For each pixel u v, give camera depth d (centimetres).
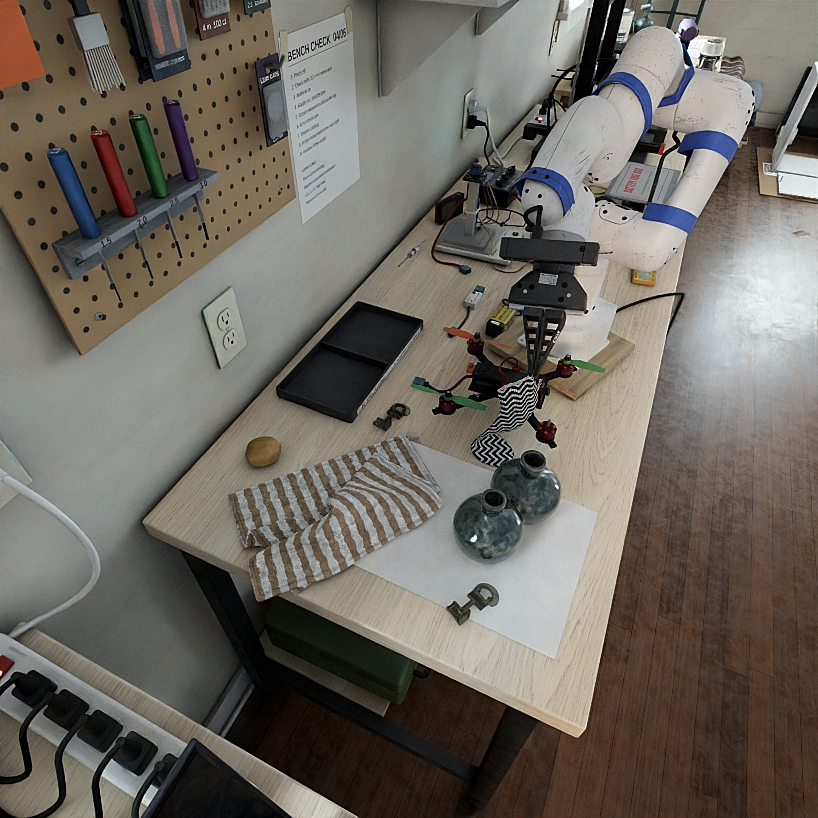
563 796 120.5
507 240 72.7
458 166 163.6
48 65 48.9
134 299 65.7
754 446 191.5
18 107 47.8
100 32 49.2
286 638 116.3
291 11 78.4
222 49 66.3
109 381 68.8
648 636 145.1
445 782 122.2
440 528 79.7
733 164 362.3
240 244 83.7
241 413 98.1
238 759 56.1
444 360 105.9
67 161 49.9
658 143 175.8
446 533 79.1
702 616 149.0
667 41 71.1
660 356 107.2
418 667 139.2
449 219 145.2
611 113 70.5
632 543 164.4
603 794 120.8
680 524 169.2
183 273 71.7
